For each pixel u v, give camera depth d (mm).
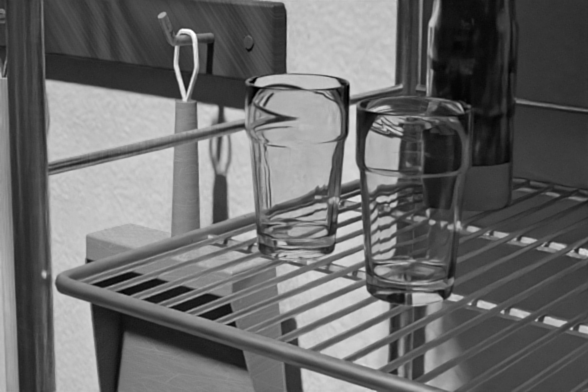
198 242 836
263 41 1194
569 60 1024
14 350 1439
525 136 1060
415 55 1073
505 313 728
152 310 710
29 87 737
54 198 1454
